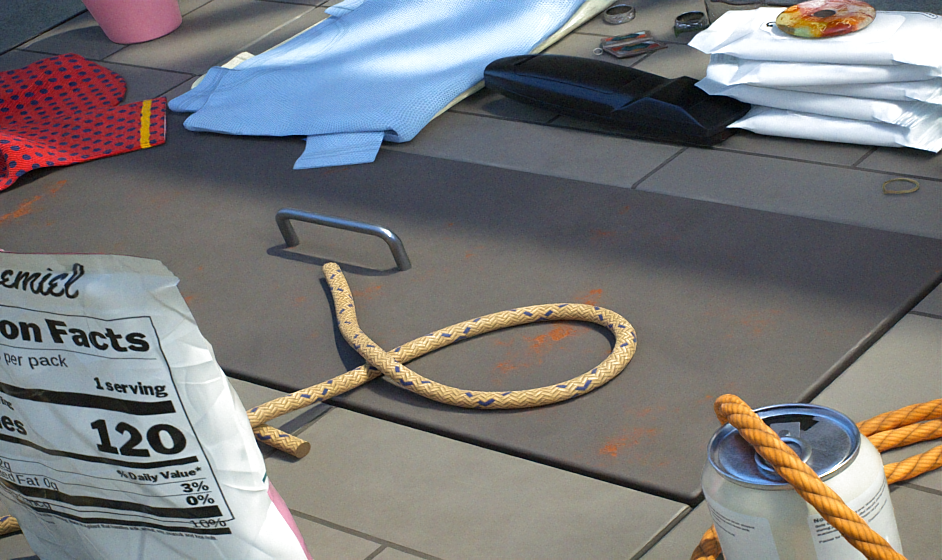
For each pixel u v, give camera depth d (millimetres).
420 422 987
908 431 881
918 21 1123
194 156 1336
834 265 1034
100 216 1282
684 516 879
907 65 1106
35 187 1346
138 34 1551
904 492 857
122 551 845
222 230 1226
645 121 1196
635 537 870
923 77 1107
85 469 810
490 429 966
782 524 710
